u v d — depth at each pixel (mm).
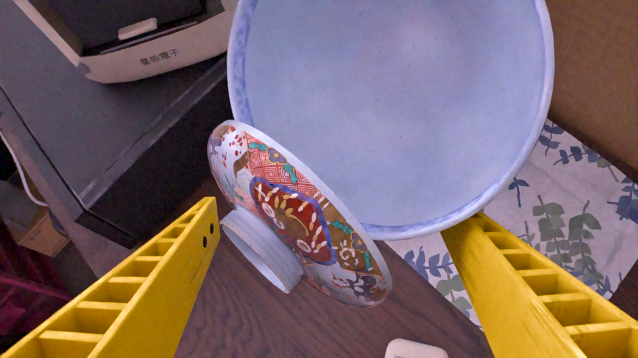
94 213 349
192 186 431
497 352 96
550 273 89
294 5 149
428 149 153
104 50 332
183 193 427
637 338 67
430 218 124
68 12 291
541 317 75
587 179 377
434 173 146
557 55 357
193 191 443
